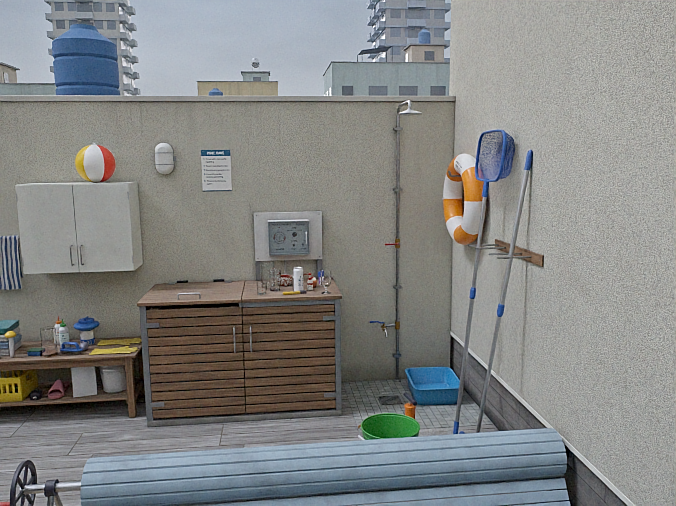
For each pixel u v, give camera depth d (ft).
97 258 13.104
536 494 9.048
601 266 8.197
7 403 12.996
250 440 12.124
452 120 14.513
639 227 7.322
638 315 7.393
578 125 8.699
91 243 13.040
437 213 14.831
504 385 11.790
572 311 9.032
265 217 14.200
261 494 8.633
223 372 12.781
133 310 14.333
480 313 13.088
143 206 13.984
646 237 7.190
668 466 6.905
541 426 10.419
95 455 11.577
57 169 13.636
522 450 9.081
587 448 8.709
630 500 7.675
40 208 12.804
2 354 13.074
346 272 14.796
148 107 13.656
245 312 12.634
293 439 12.146
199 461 8.652
